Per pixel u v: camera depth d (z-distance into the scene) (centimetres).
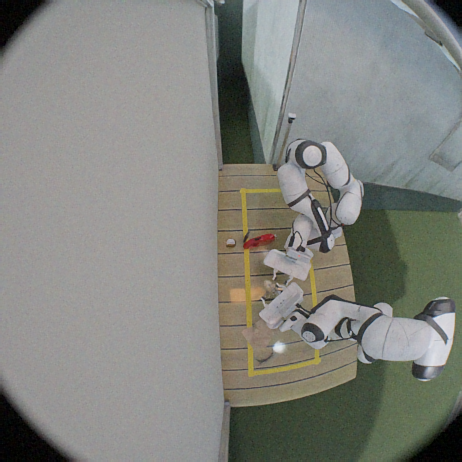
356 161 113.2
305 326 44.6
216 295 72.5
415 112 54.9
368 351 23.4
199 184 44.6
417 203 178.0
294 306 48.2
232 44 278.3
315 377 58.5
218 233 93.5
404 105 54.8
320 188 108.8
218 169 112.4
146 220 15.4
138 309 11.9
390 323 22.8
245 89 285.1
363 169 121.3
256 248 90.4
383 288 150.3
